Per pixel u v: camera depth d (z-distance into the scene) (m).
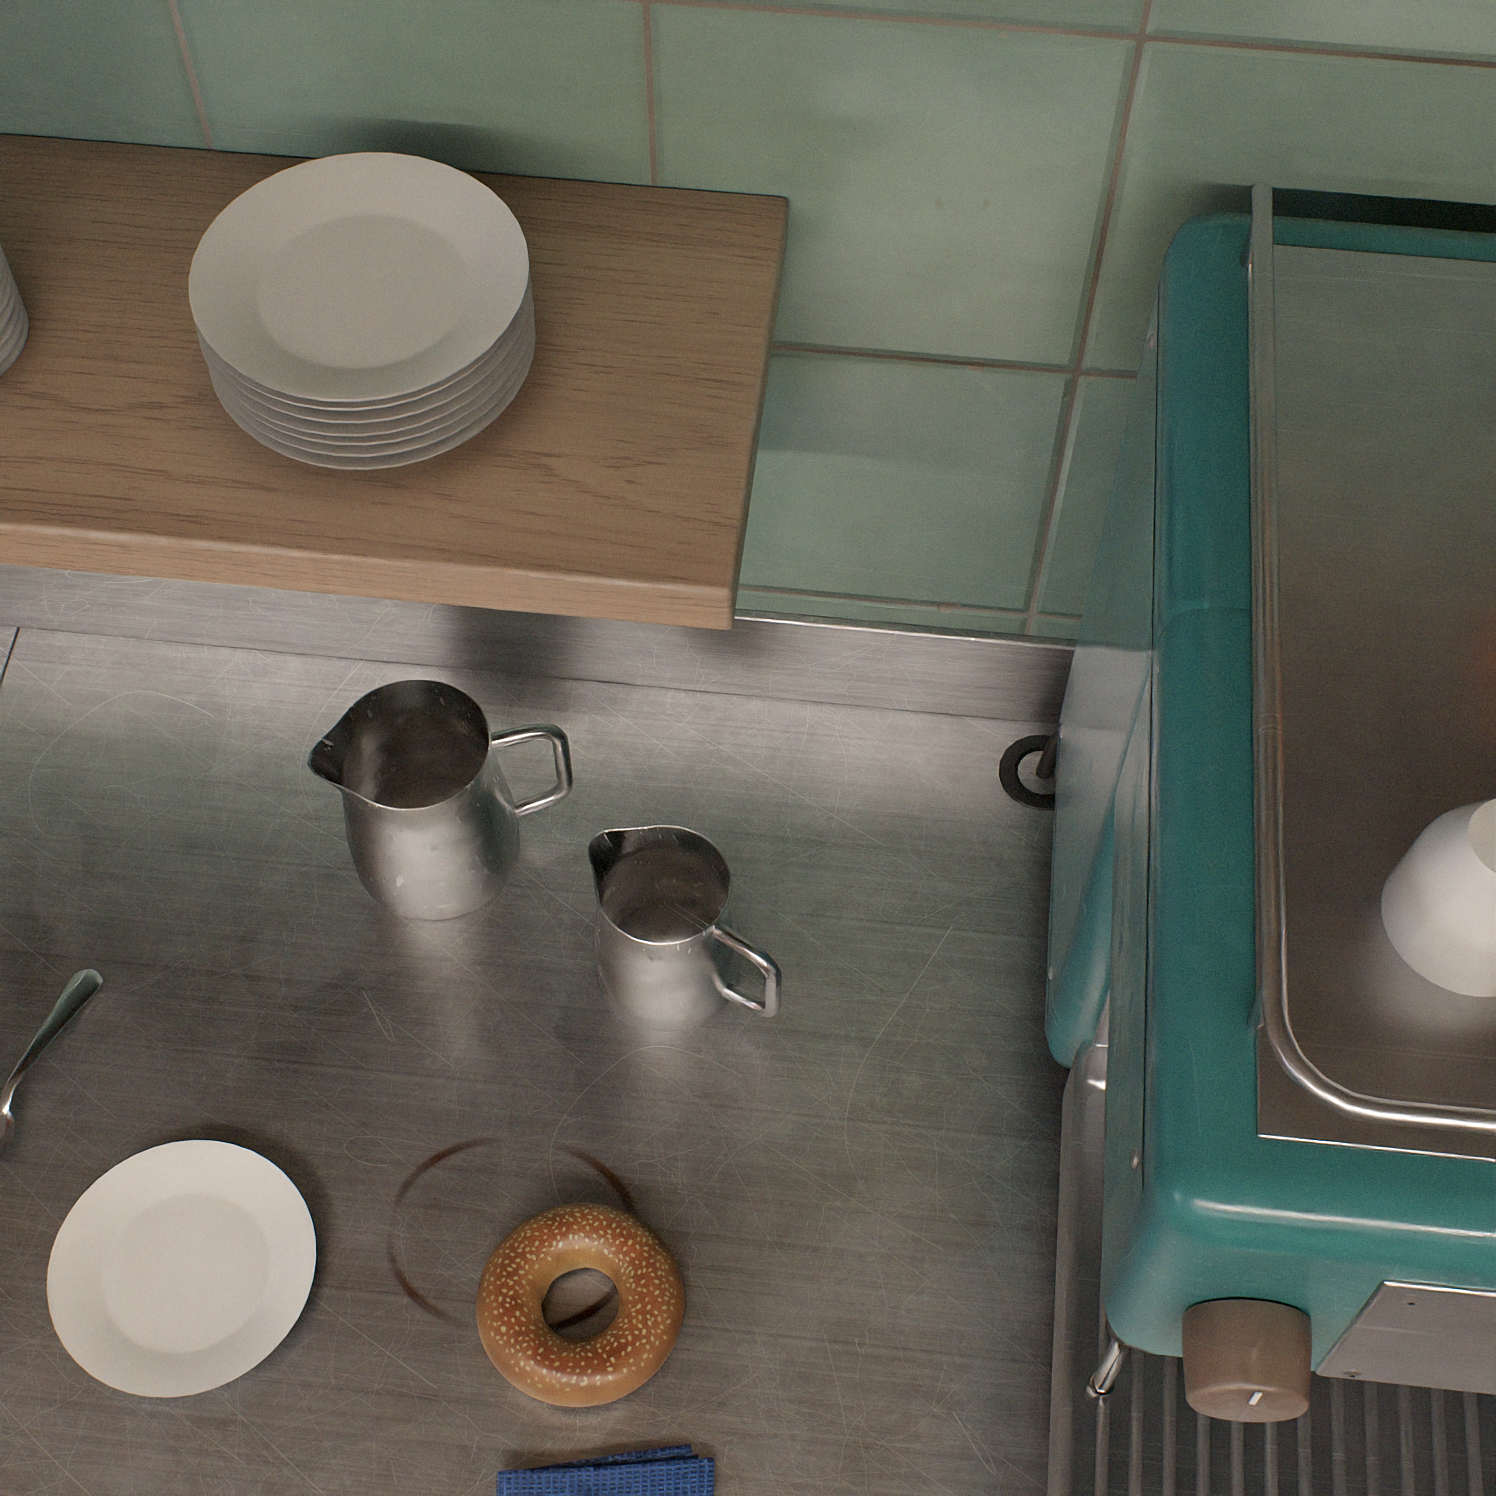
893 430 1.108
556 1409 1.094
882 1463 1.081
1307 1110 0.690
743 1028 1.204
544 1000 1.212
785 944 1.231
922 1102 1.181
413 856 1.180
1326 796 0.751
